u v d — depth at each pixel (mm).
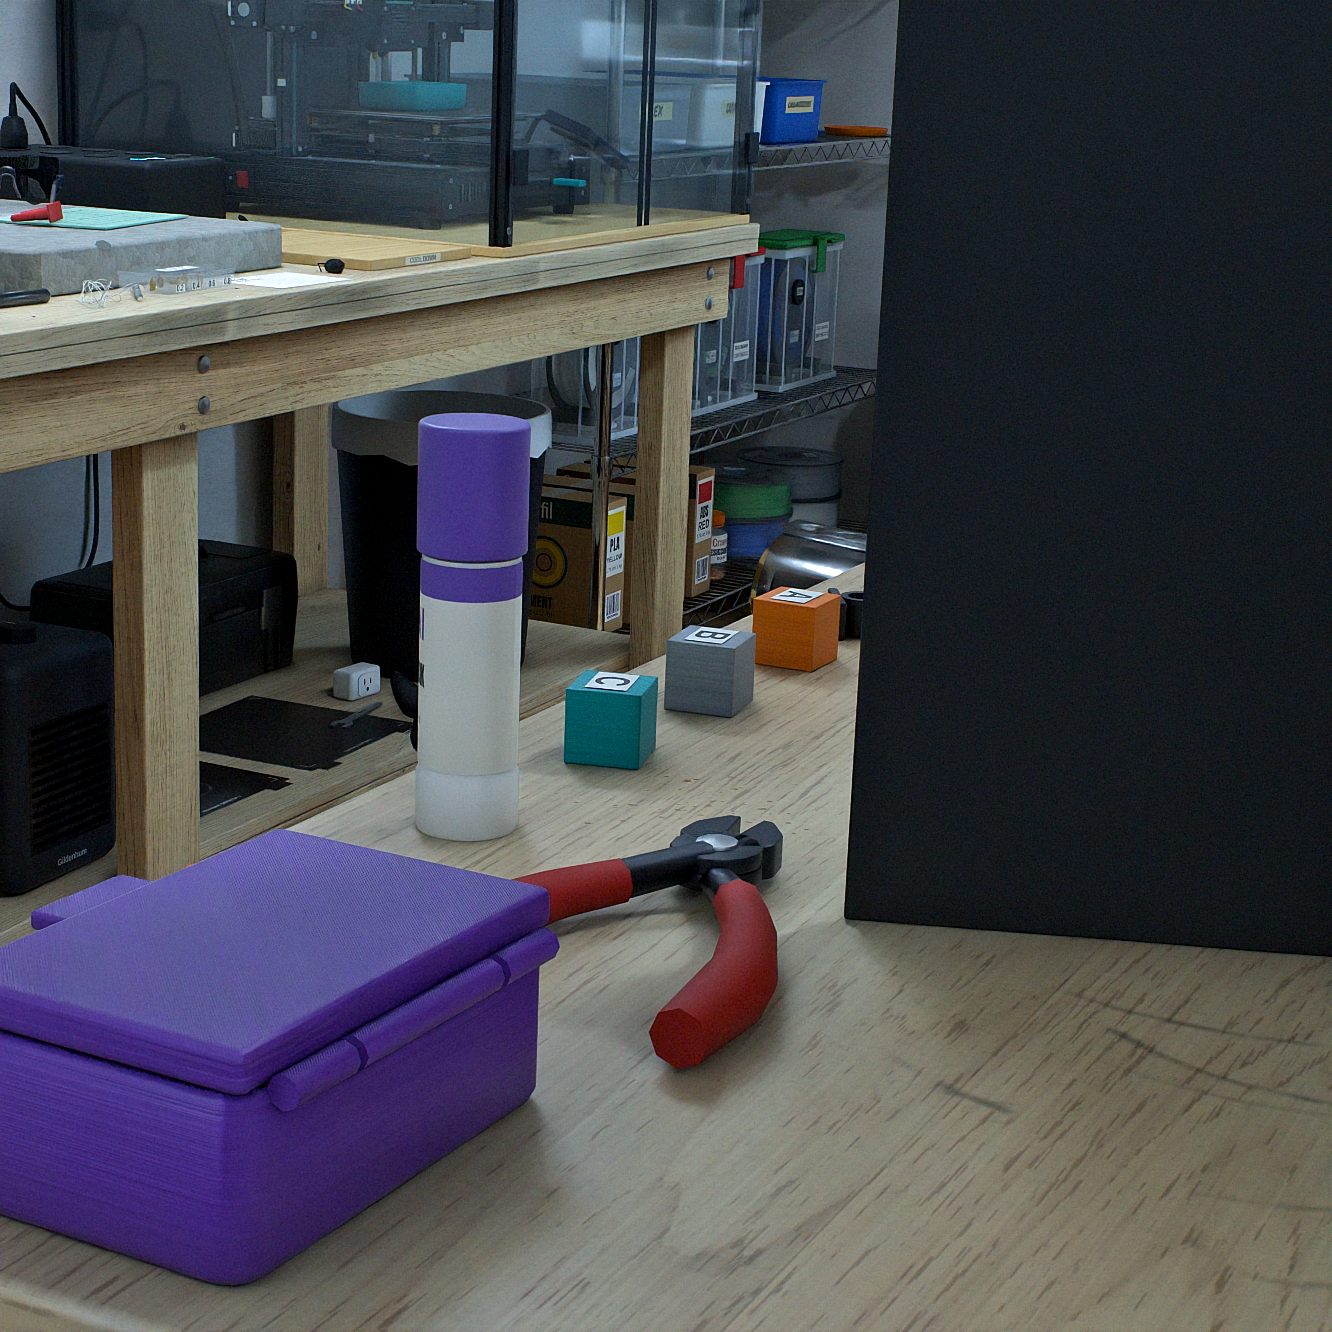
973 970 536
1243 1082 485
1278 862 547
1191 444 528
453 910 443
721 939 516
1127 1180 442
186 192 2913
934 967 537
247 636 3297
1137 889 552
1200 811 546
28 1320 391
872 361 4911
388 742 3075
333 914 438
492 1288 397
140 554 2470
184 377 2422
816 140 4429
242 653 3295
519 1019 453
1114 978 535
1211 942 553
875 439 535
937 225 523
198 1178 389
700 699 717
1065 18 510
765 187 4935
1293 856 546
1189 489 530
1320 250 515
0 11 3121
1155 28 508
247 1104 385
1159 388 526
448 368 2851
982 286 525
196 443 2518
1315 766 541
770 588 3378
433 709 599
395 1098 420
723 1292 399
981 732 548
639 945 542
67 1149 401
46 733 2503
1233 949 554
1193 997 526
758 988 495
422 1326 385
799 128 4330
